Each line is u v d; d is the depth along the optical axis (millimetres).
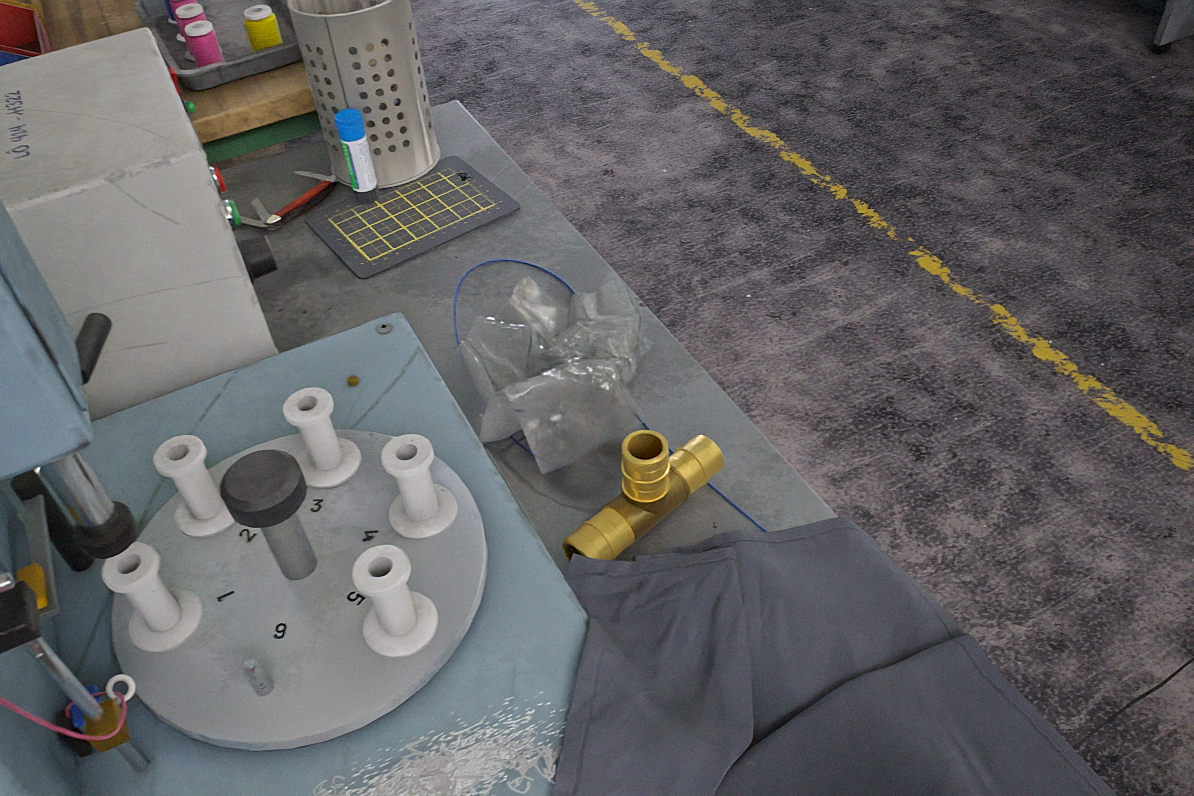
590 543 623
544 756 496
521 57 2961
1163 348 1921
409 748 500
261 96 1053
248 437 673
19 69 774
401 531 583
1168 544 1586
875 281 2111
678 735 512
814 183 2394
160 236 687
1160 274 2087
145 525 621
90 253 669
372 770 498
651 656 588
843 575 637
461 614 544
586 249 906
